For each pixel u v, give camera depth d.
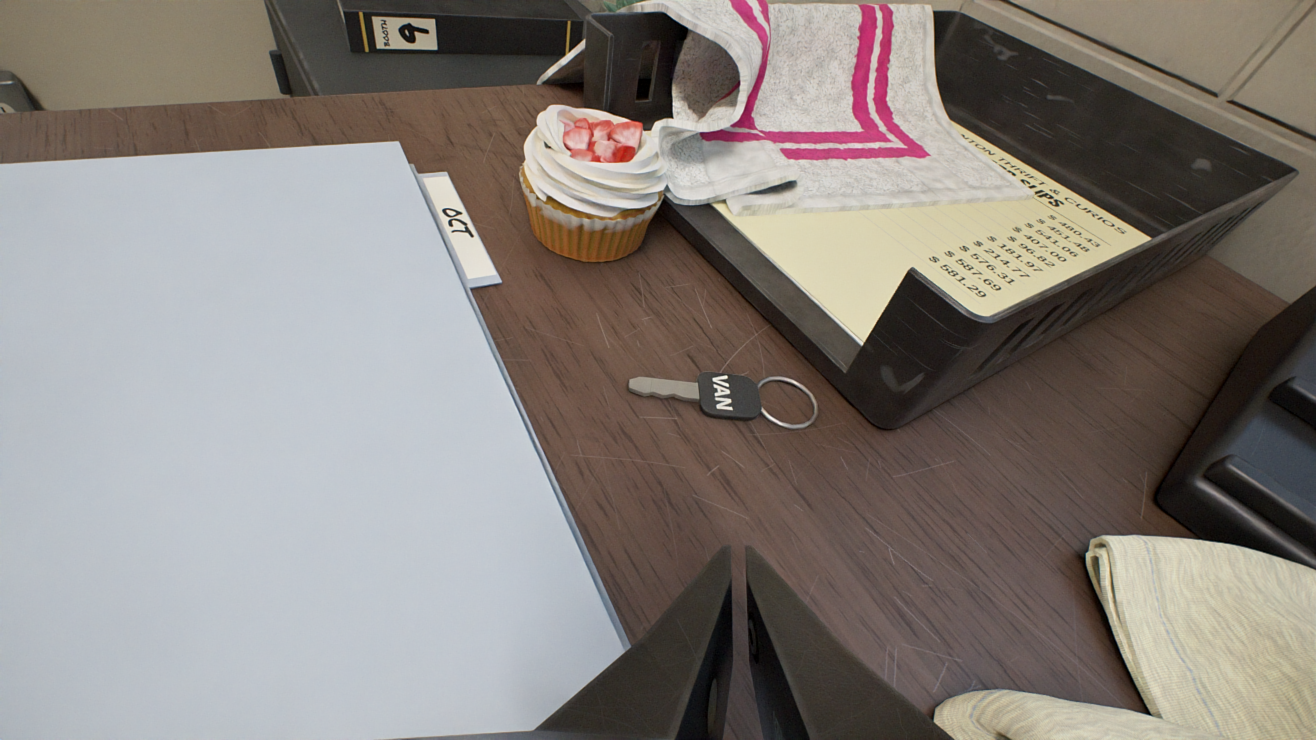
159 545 0.141
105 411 0.162
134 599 0.133
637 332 0.242
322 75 0.631
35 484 0.146
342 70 0.646
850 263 0.296
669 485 0.195
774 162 0.314
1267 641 0.172
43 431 0.155
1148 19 0.396
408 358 0.194
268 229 0.224
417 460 0.169
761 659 0.094
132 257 0.202
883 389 0.217
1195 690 0.171
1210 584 0.192
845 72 0.406
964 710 0.151
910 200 0.348
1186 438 0.260
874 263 0.300
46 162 0.227
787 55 0.385
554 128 0.243
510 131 0.336
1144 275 0.297
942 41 0.475
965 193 0.368
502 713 0.131
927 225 0.338
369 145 0.275
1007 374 0.267
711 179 0.314
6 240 0.197
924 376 0.201
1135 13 0.401
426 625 0.140
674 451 0.205
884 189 0.351
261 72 0.938
